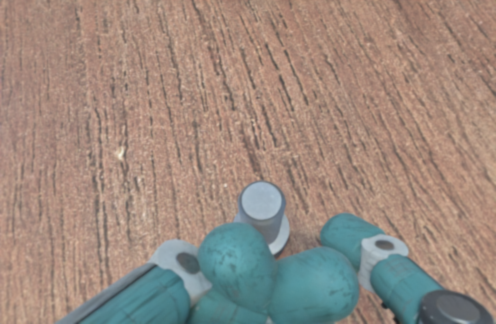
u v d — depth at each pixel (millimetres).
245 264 89
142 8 285
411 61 256
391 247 125
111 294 72
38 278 193
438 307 96
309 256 97
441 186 213
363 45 264
